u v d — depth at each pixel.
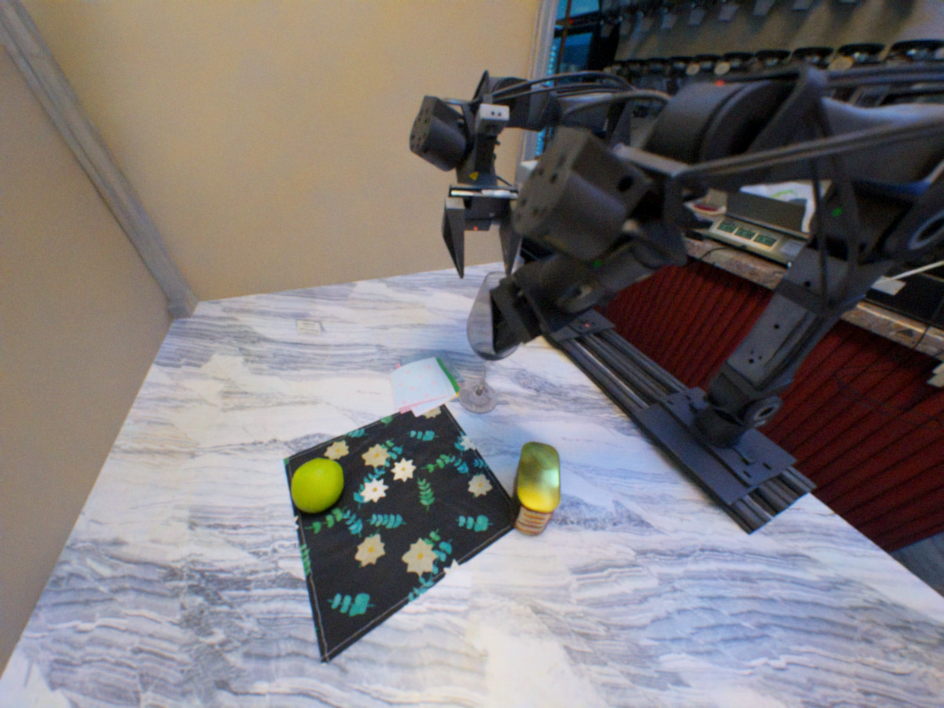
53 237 0.499
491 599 0.387
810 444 0.981
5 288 0.408
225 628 0.351
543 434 0.584
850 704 0.337
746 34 2.004
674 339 1.303
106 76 0.575
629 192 0.212
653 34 2.482
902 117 0.219
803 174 0.227
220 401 0.596
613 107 0.515
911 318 0.769
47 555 0.380
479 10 0.735
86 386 0.491
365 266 0.984
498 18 0.758
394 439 0.554
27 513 0.370
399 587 0.389
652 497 0.502
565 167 0.197
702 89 0.212
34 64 0.521
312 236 0.871
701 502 0.501
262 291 0.902
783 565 0.437
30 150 0.497
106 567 0.388
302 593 0.380
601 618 0.379
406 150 0.842
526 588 0.397
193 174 0.698
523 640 0.359
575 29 2.839
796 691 0.342
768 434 1.083
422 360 0.672
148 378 0.629
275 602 0.372
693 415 0.582
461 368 0.711
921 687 0.351
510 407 0.630
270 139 0.717
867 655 0.369
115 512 0.436
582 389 0.683
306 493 0.417
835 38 1.696
